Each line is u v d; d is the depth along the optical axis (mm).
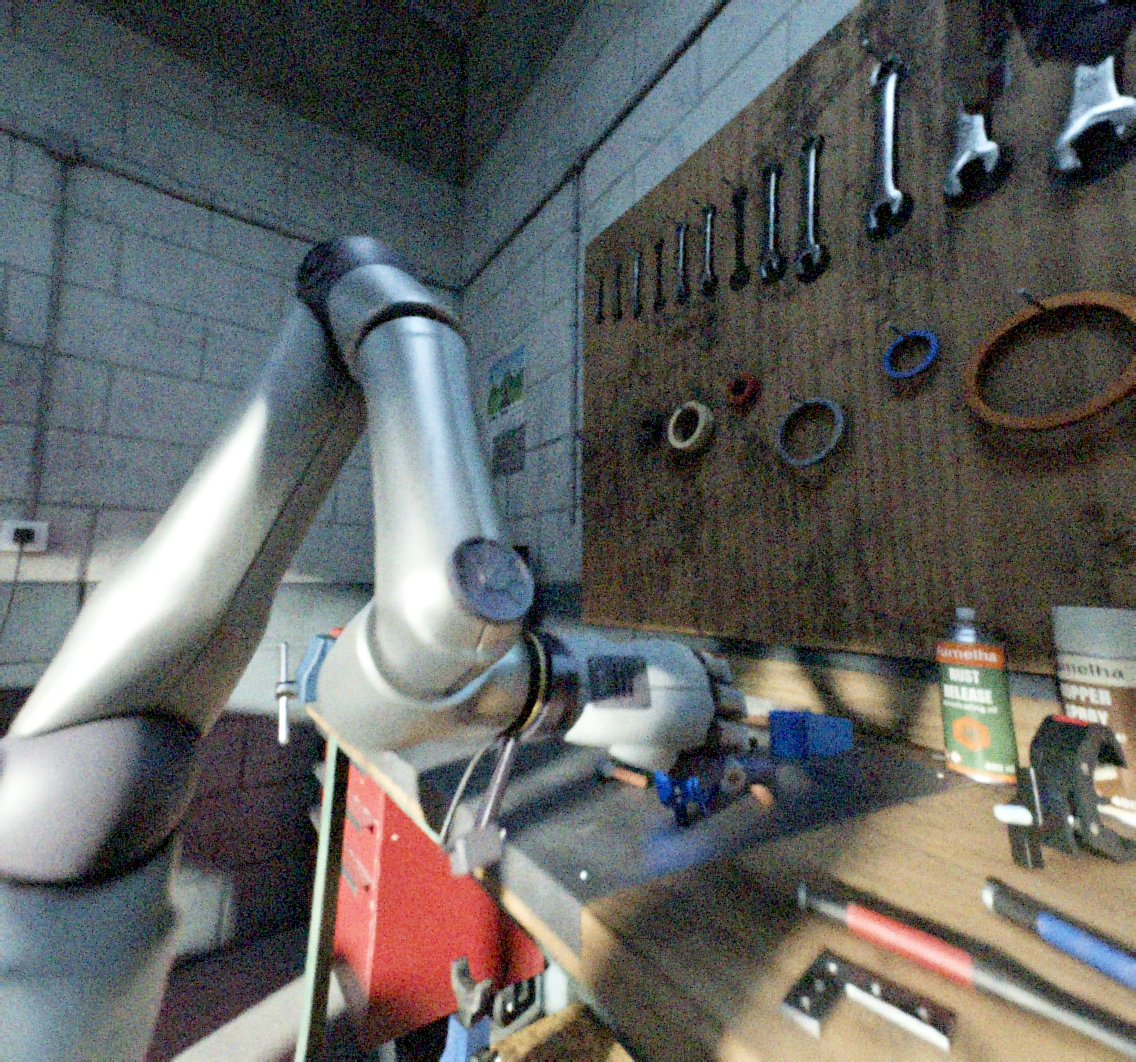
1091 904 450
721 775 383
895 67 965
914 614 870
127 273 1915
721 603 1166
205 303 2019
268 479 390
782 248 1120
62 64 1909
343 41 2394
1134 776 615
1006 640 781
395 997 1362
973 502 822
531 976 1667
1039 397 776
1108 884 484
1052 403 766
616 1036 1365
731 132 1261
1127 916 441
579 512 1648
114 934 344
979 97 319
